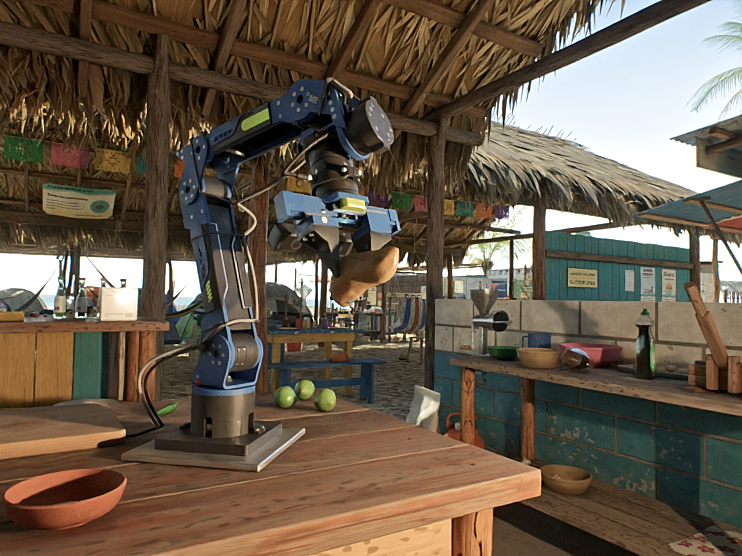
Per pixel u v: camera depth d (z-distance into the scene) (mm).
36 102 3025
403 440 847
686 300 8201
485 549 702
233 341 764
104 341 2497
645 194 6734
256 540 504
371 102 662
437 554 691
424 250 13003
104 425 820
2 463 699
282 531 518
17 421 836
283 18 3052
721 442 2111
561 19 3483
